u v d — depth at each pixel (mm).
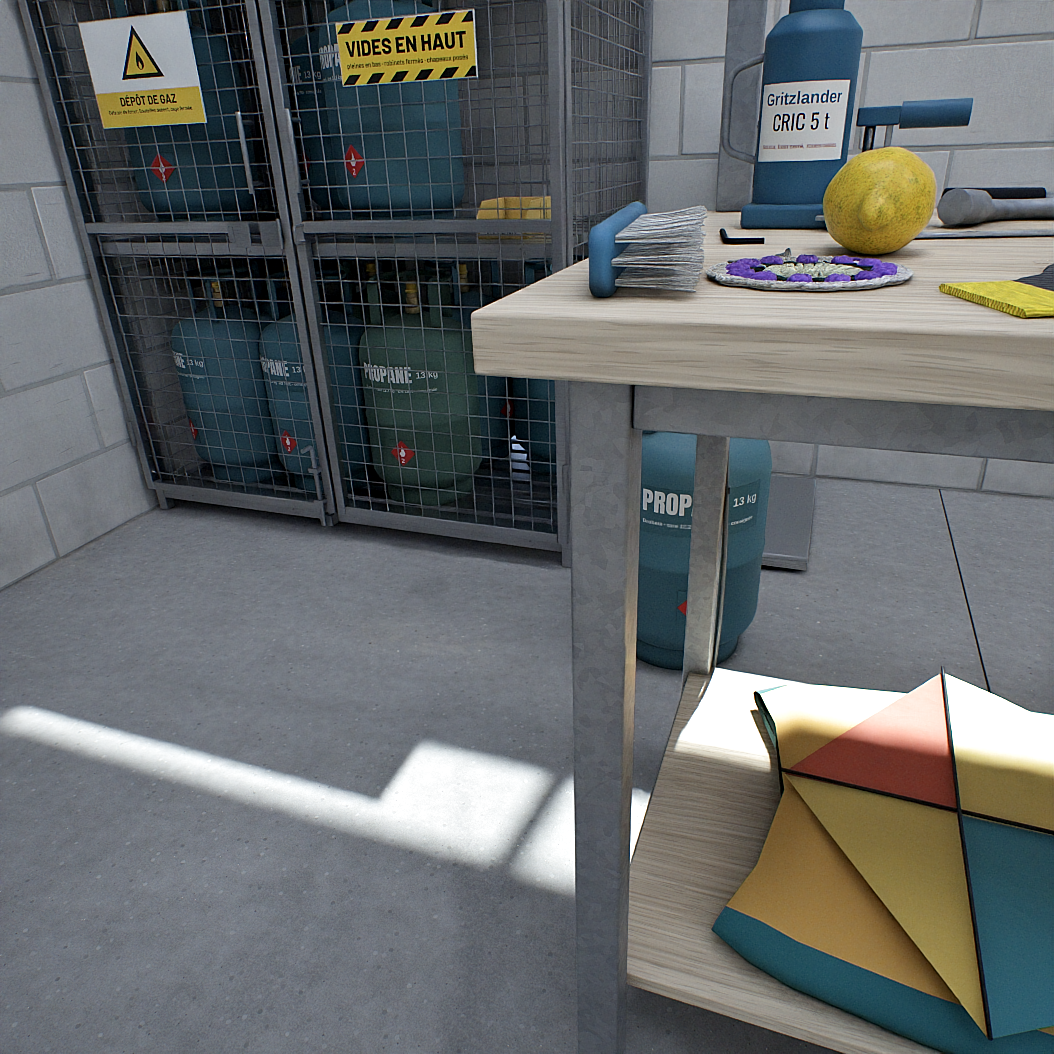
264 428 2267
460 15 1469
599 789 618
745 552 1429
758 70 888
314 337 1883
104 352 2138
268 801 1273
